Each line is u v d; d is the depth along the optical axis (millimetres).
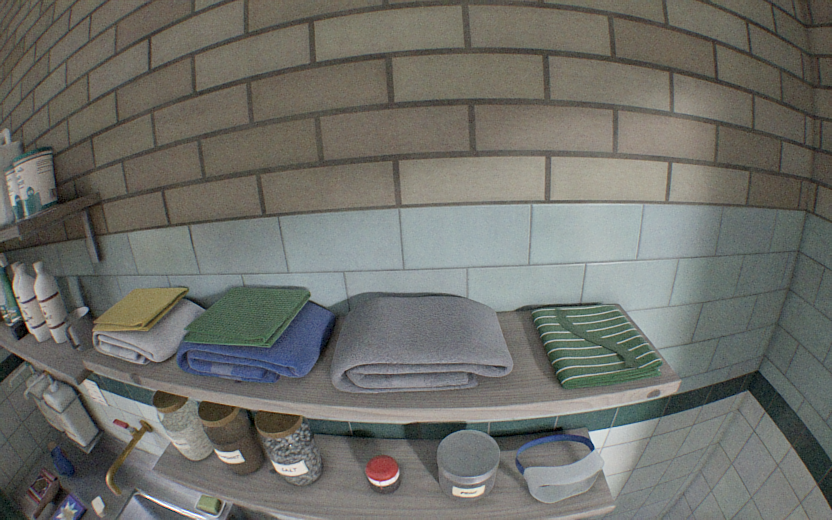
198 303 608
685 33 380
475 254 541
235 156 501
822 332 391
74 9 367
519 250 534
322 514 513
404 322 462
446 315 477
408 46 435
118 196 534
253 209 532
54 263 615
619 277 541
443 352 400
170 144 495
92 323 541
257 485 561
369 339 418
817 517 211
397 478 565
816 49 291
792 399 455
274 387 414
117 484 794
